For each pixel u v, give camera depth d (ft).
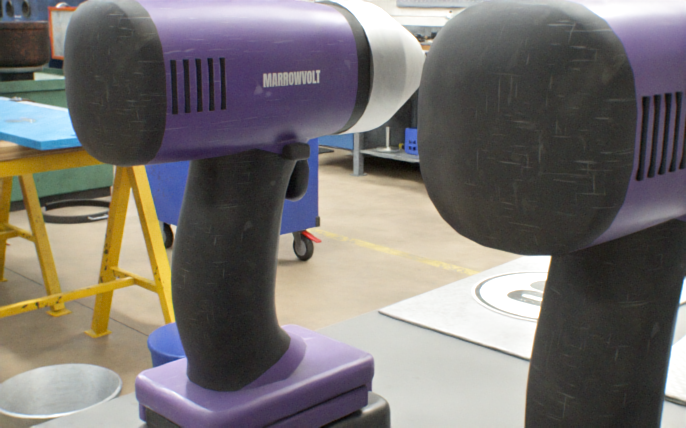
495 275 2.633
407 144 18.997
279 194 1.276
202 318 1.235
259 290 1.273
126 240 14.267
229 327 1.249
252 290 1.264
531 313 2.312
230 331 1.251
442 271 12.722
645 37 0.693
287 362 1.325
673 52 0.714
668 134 0.704
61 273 12.520
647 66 0.680
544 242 0.703
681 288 0.890
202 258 1.219
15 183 16.015
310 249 13.033
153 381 1.307
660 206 0.746
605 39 0.657
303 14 1.229
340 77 1.262
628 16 0.700
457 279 12.358
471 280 2.593
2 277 12.136
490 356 2.061
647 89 0.677
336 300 11.457
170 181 13.065
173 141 1.094
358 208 16.583
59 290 10.931
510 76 0.681
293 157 1.243
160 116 1.062
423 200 17.288
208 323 1.238
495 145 0.699
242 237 1.235
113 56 1.048
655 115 0.684
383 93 1.331
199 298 1.228
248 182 1.228
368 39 1.299
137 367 9.323
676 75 0.710
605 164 0.661
